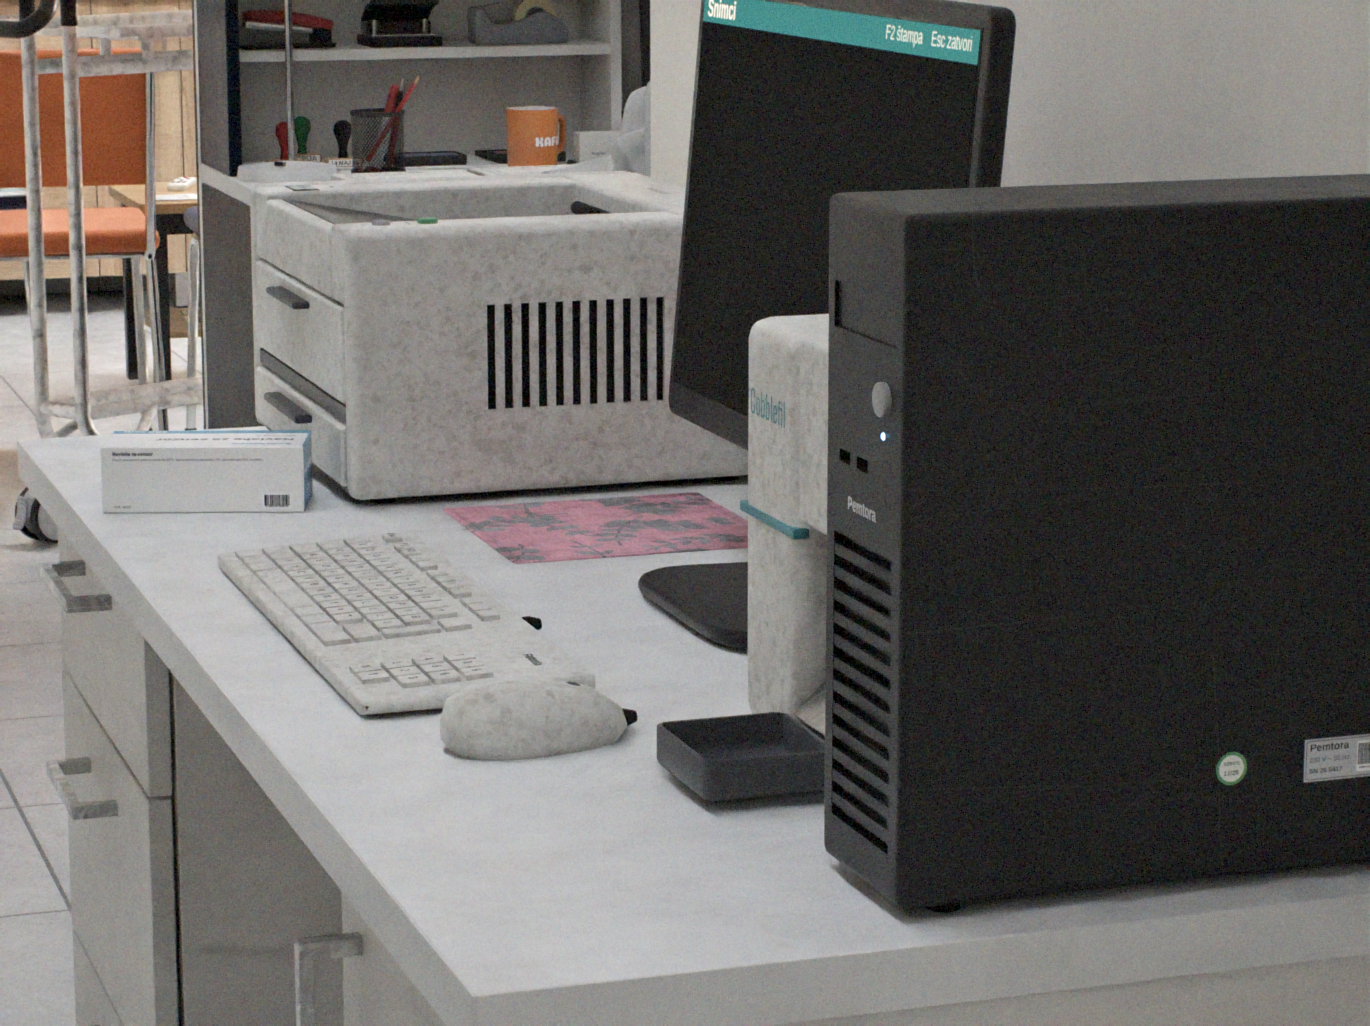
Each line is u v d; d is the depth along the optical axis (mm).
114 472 2491
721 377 2280
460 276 2500
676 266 2554
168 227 7393
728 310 2269
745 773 1735
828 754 1630
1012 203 1536
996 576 1539
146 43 5775
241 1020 2502
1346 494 1591
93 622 2652
